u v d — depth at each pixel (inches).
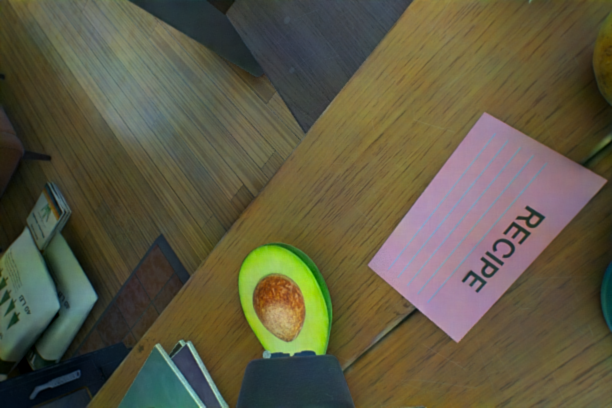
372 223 10.38
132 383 14.29
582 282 8.07
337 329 10.83
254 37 26.37
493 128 8.87
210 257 13.26
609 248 7.85
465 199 9.14
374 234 10.34
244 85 49.22
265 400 3.04
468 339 9.14
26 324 57.14
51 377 46.06
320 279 9.65
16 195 77.97
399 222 10.01
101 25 64.67
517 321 8.64
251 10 26.54
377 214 10.31
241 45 40.96
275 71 25.45
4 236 80.14
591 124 8.04
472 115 9.18
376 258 10.21
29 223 72.18
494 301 8.80
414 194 9.83
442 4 9.57
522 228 8.55
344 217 10.79
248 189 48.62
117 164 61.86
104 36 64.20
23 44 77.67
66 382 46.77
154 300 56.30
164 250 55.55
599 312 7.92
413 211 9.75
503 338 8.78
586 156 8.09
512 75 8.78
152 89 57.99
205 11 34.94
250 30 26.55
